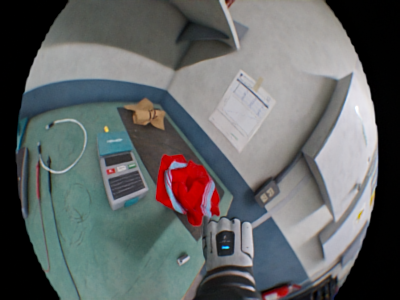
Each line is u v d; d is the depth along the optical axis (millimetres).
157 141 459
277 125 395
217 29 325
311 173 325
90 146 234
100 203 184
